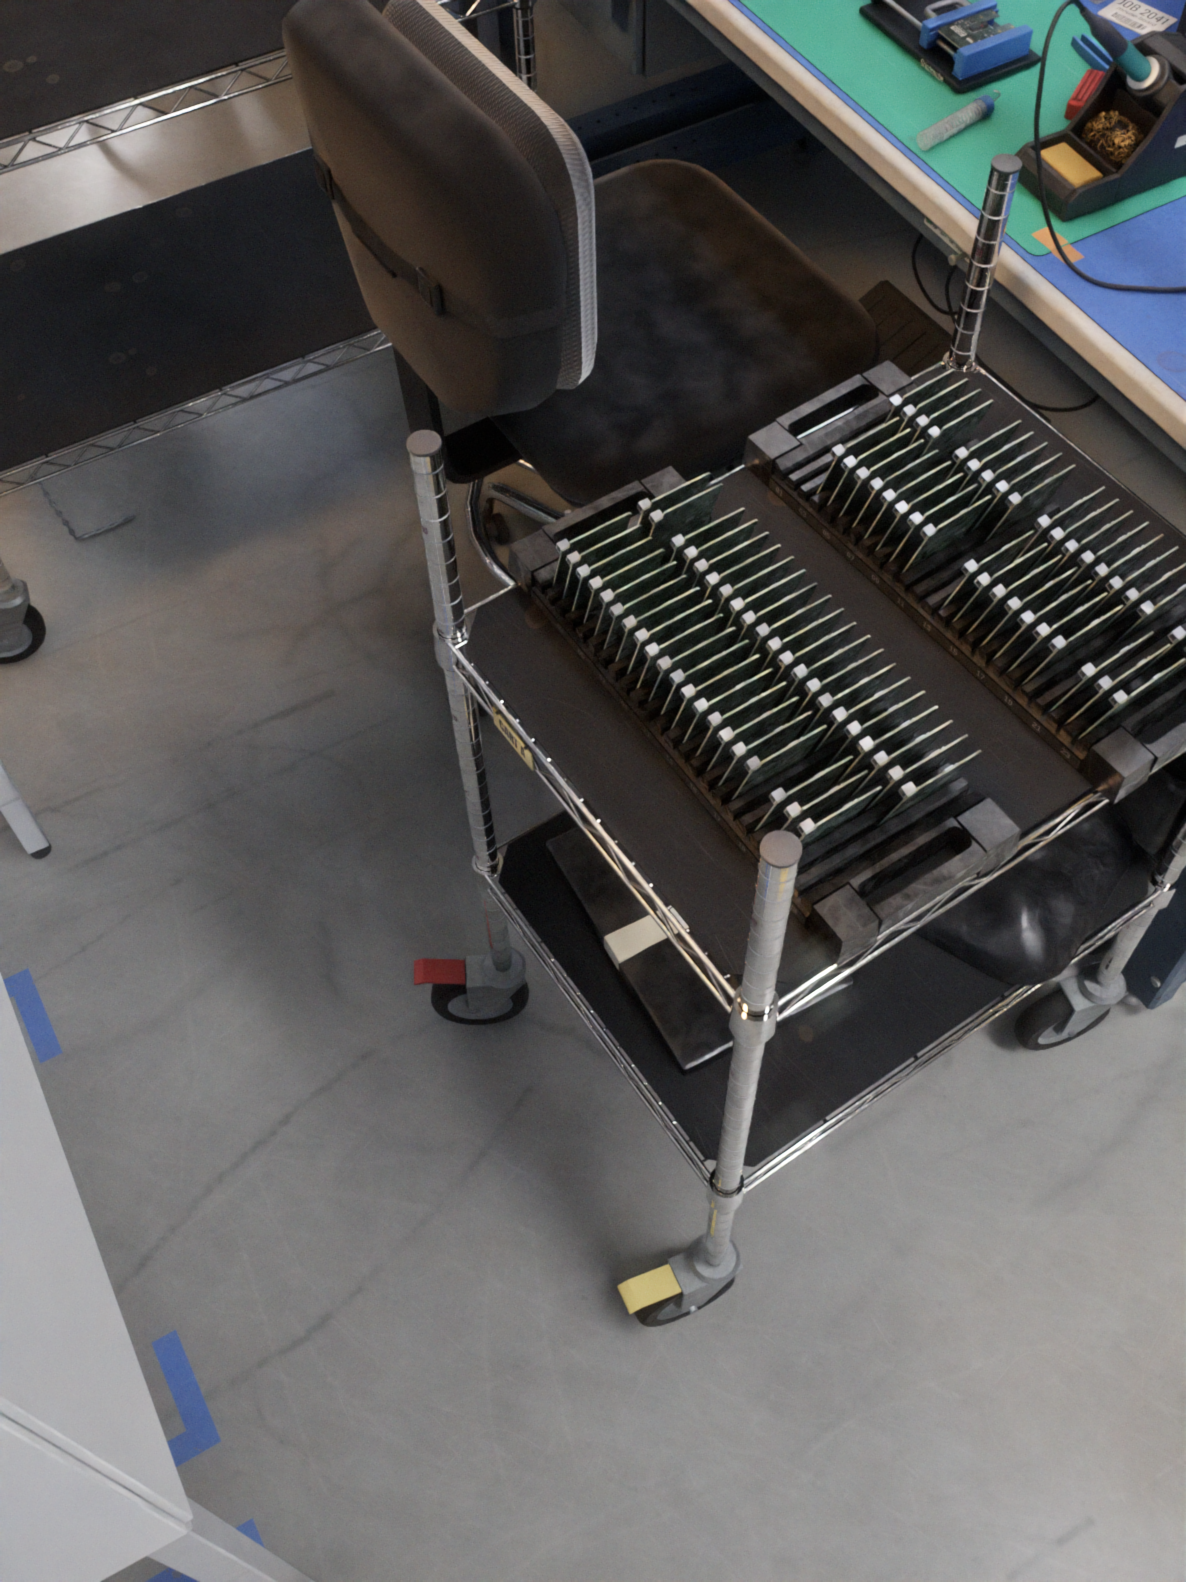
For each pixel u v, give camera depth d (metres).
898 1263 1.803
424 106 1.369
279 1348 1.762
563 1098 1.922
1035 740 1.248
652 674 1.242
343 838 2.139
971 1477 1.674
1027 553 1.316
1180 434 1.349
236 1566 1.101
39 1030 1.986
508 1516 1.661
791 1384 1.730
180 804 2.175
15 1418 0.655
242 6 1.863
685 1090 1.510
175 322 2.210
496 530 2.394
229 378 2.143
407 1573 1.632
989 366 2.641
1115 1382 1.725
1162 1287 1.782
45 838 2.104
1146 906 1.645
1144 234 1.469
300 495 2.502
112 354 2.174
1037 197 1.491
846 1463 1.684
